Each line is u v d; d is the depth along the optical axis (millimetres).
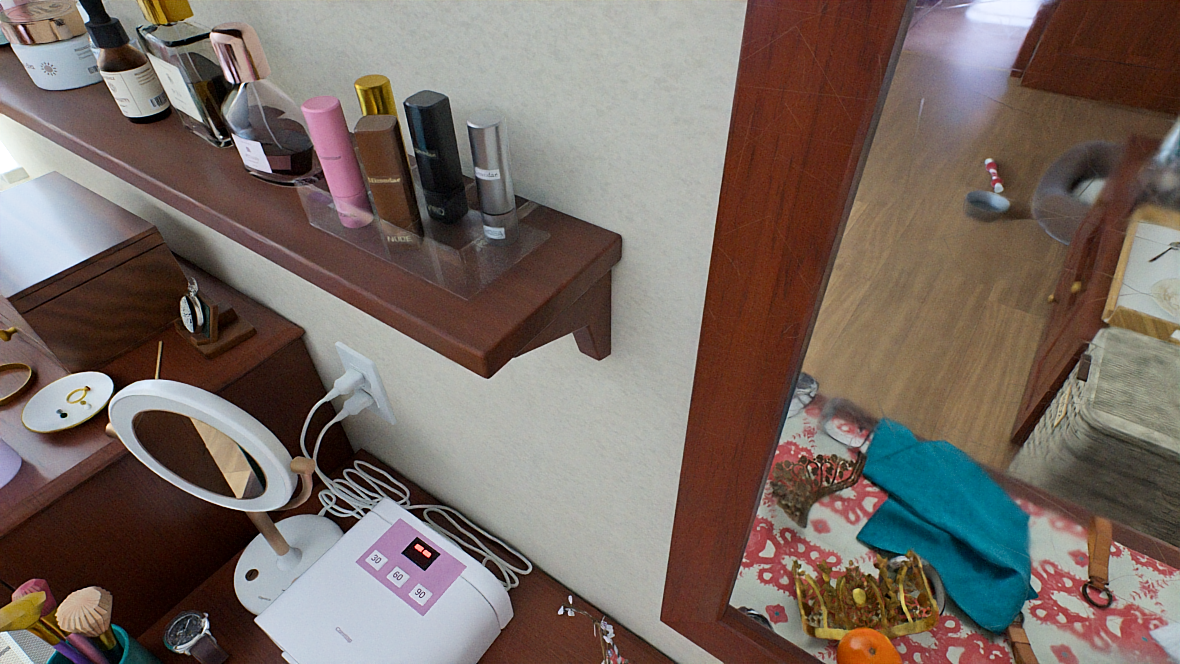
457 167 378
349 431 983
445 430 753
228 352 784
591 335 431
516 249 382
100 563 740
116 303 752
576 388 531
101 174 942
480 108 402
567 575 801
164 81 467
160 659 743
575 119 363
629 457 546
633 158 355
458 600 710
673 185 350
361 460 958
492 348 323
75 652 672
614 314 445
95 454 678
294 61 490
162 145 484
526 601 800
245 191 435
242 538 902
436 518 886
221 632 780
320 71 478
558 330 389
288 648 675
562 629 775
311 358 883
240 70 391
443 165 368
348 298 371
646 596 697
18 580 672
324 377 899
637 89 328
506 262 373
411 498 910
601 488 610
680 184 347
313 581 727
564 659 750
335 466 1001
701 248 365
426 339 344
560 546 757
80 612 605
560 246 383
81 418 706
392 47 417
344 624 691
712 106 309
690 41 296
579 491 641
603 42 323
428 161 366
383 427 878
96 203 792
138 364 771
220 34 379
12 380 756
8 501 637
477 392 644
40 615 650
